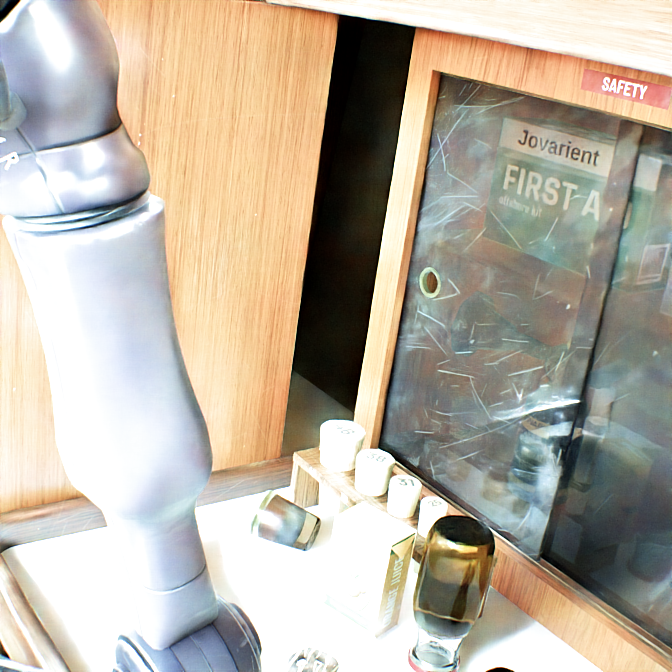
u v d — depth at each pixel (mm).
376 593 797
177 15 800
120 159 285
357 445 955
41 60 257
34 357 838
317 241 1760
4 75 249
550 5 568
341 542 813
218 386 975
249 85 868
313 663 764
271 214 936
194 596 357
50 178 277
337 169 1714
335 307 1715
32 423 860
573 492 1006
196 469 327
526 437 1006
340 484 935
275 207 936
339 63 1655
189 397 324
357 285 1666
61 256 280
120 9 767
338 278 1709
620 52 545
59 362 310
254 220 927
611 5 527
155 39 796
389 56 1603
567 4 555
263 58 866
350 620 824
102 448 310
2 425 842
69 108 267
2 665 425
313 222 1751
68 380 309
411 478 901
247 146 891
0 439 846
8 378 829
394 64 1592
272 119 896
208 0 811
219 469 1016
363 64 1658
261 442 1038
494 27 623
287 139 915
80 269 282
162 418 314
